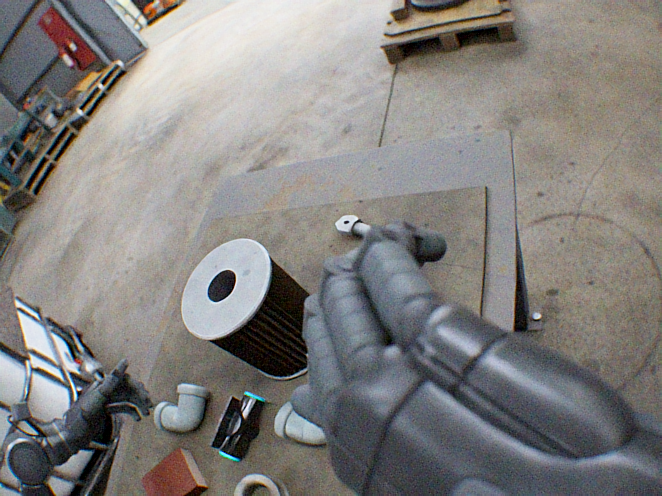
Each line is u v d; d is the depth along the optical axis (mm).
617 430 64
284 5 3568
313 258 623
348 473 110
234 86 2799
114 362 1705
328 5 3004
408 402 90
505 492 72
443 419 85
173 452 499
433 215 564
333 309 129
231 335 427
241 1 4640
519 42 1661
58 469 1102
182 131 2779
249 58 3023
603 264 962
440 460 82
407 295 100
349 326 116
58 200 3632
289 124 2105
